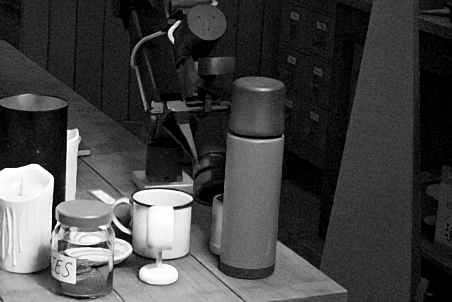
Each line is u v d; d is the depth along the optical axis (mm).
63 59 4749
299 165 5205
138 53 2096
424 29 3610
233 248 1681
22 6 4632
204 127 5068
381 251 3310
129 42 4844
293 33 4781
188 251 1766
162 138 2032
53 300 1572
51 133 1713
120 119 4915
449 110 4430
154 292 1623
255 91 1623
